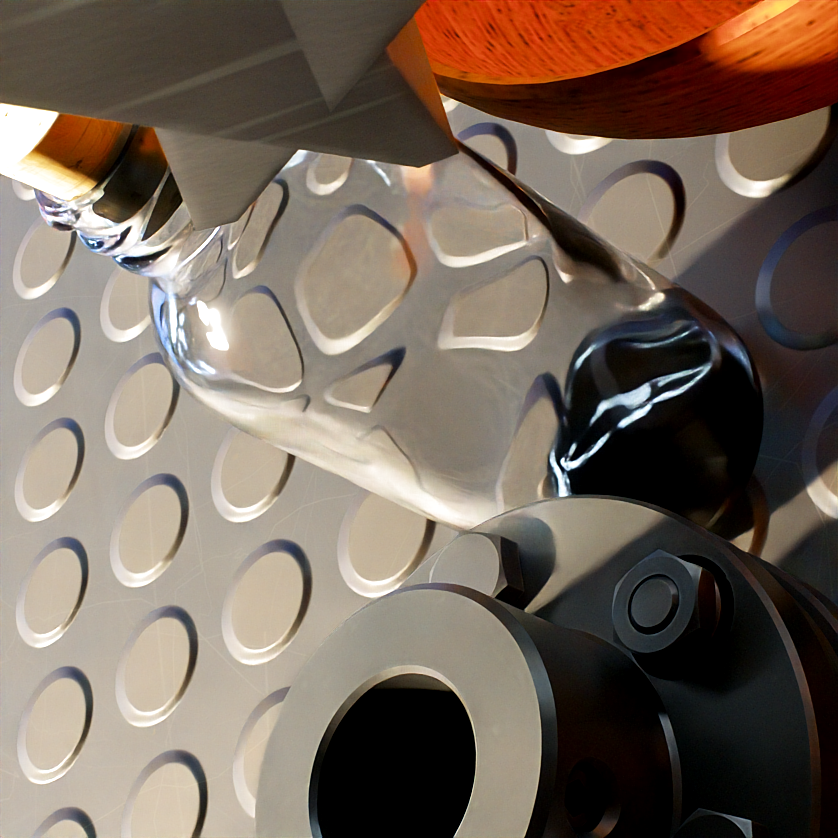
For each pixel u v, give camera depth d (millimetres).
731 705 180
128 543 323
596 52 250
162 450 326
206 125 55
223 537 306
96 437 340
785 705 176
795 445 236
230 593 300
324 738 188
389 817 193
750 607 182
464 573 204
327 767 188
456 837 172
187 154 59
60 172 185
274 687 285
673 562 185
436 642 182
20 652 333
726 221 257
